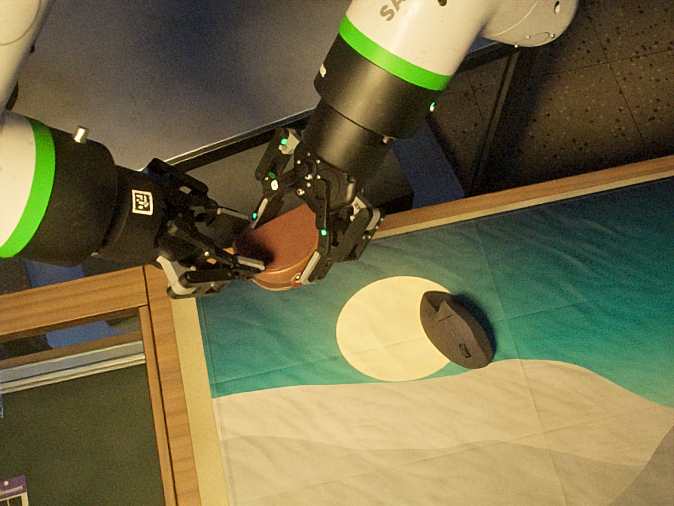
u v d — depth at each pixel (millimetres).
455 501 924
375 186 1842
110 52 1253
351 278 1035
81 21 1278
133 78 1233
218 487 936
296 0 1286
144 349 1006
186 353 1001
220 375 988
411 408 967
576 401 967
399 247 1051
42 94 1224
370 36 625
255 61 1241
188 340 1008
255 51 1249
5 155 520
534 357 989
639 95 2221
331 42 1253
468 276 1033
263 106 1208
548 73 2256
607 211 1066
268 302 1024
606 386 973
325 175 718
